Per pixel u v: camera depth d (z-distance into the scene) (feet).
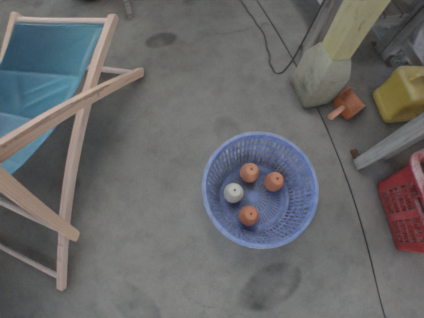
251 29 4.088
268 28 4.109
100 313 2.767
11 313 2.691
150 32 4.060
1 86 2.506
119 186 3.260
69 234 2.483
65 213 2.657
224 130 3.496
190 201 3.212
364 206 3.188
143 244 3.049
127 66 3.830
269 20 4.205
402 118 3.430
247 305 2.836
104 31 2.533
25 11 4.436
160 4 4.308
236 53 3.906
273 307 2.823
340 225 3.117
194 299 2.859
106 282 2.894
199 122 3.529
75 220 3.117
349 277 2.907
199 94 3.663
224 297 2.868
